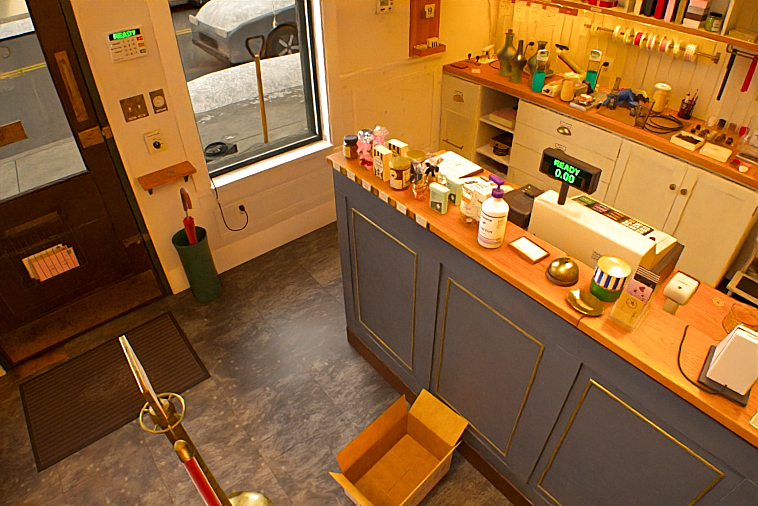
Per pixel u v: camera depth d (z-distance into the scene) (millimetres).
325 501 1747
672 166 2286
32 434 1902
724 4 2207
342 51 2684
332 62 2659
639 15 2442
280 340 2421
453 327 1578
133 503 1697
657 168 2364
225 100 5183
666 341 1011
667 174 2332
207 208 2576
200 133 4552
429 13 2906
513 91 2896
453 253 1398
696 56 2431
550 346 1233
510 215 1583
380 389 2181
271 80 5518
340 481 1552
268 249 3021
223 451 1908
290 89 5549
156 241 2469
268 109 5034
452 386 1752
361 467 1777
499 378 1483
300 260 2953
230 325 2501
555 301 1123
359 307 2136
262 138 4427
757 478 856
